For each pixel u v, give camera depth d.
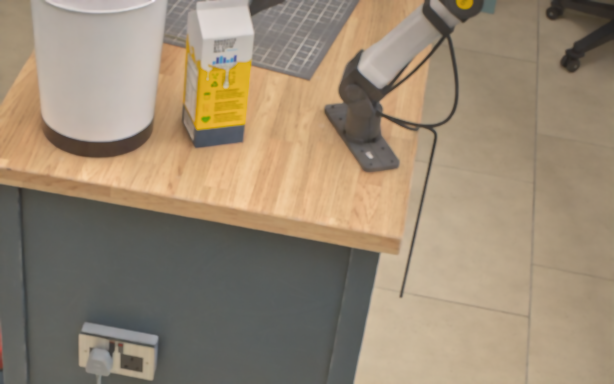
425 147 3.861
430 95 4.062
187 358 2.485
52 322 2.500
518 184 3.757
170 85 2.397
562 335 3.313
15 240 2.356
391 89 2.172
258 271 2.293
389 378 3.176
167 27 2.538
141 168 2.215
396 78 2.189
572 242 3.583
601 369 3.232
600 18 4.493
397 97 2.408
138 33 2.060
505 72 4.187
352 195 2.190
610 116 4.043
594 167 3.841
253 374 2.475
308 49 2.505
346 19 2.595
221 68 2.154
